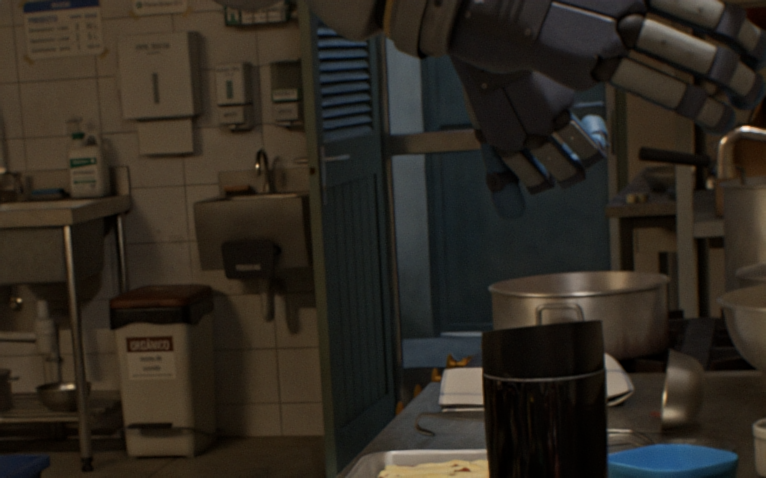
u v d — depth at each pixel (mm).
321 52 5909
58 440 7061
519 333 1265
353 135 6345
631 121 6355
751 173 3907
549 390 1264
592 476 1283
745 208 3279
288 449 6605
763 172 3904
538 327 1260
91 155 6729
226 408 6905
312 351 6780
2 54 6900
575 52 816
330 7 859
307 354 6787
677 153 3262
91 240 6553
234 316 6836
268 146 6694
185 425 6532
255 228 6406
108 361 6997
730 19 811
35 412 6590
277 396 6845
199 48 6699
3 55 6900
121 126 6826
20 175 6856
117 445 6899
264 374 6844
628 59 814
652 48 810
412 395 6854
